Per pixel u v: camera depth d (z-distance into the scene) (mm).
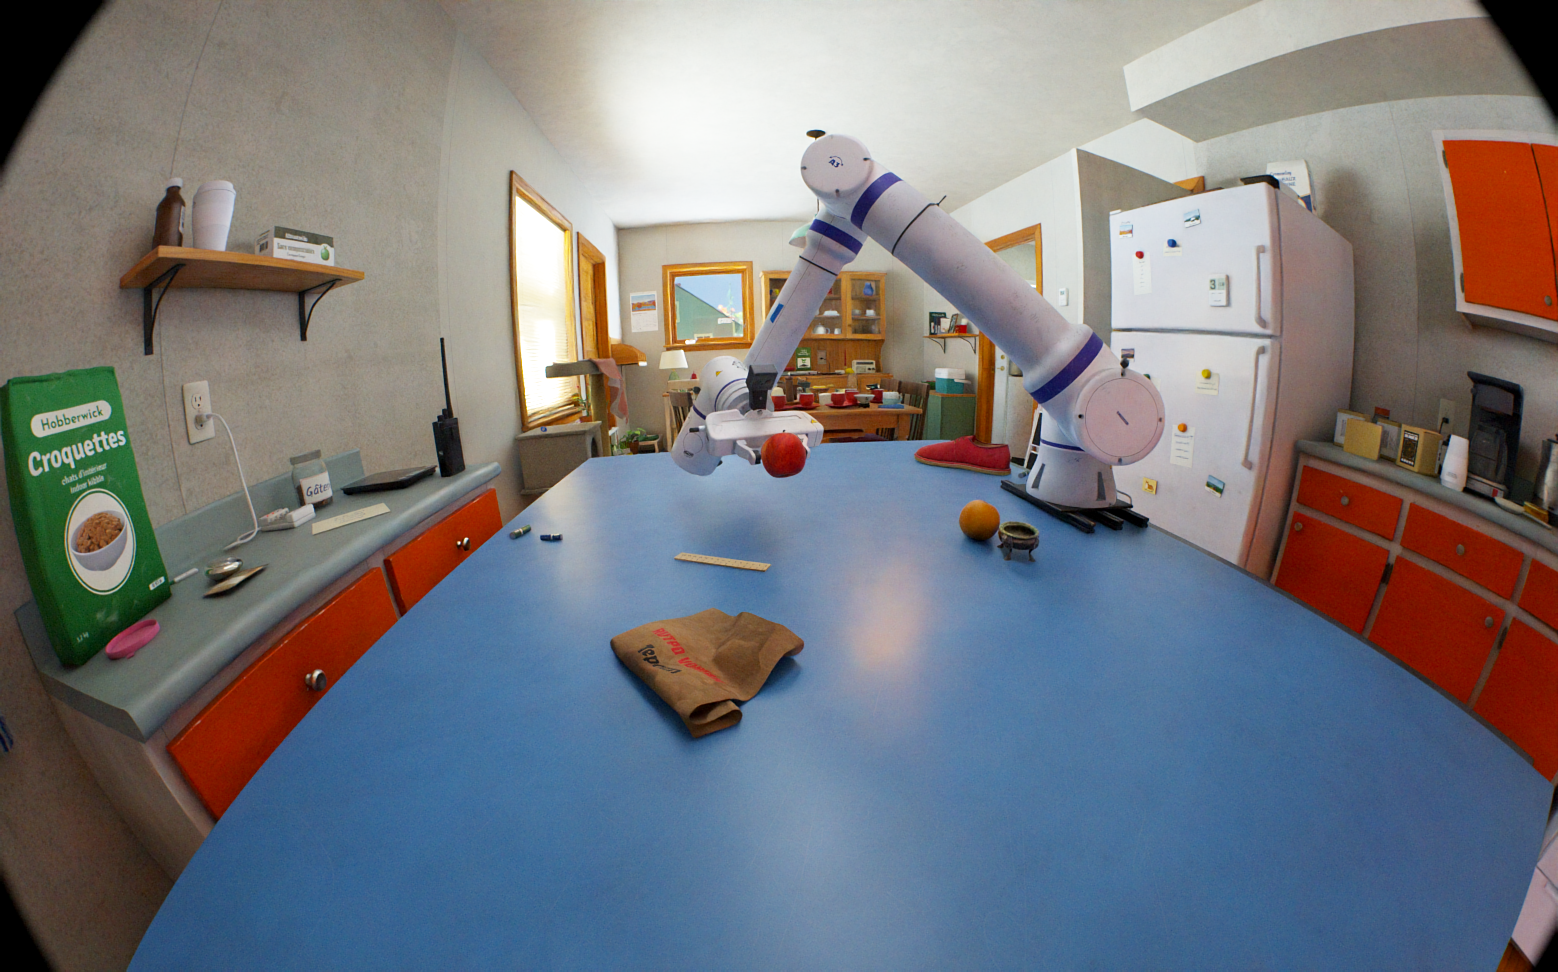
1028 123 2147
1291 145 985
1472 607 445
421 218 1188
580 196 3045
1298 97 763
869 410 2609
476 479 964
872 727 401
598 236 3683
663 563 754
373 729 357
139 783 169
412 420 1289
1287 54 586
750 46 1576
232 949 103
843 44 1566
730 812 317
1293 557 1105
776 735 396
